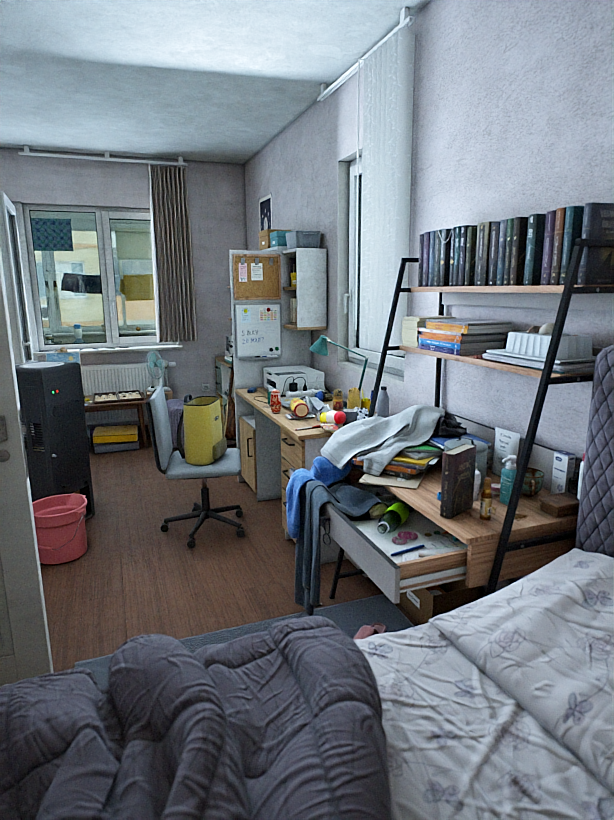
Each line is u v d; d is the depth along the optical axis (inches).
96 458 193.55
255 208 214.50
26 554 73.80
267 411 131.62
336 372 151.99
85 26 106.06
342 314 148.48
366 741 35.42
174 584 110.42
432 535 77.96
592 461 62.81
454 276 85.41
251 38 111.82
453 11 91.95
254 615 99.69
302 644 47.50
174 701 38.55
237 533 130.60
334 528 77.98
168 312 219.23
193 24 105.67
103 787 34.14
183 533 133.44
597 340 70.48
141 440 216.11
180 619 98.69
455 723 44.57
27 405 126.54
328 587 108.77
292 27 107.27
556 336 61.77
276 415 127.39
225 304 233.56
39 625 76.28
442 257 88.00
